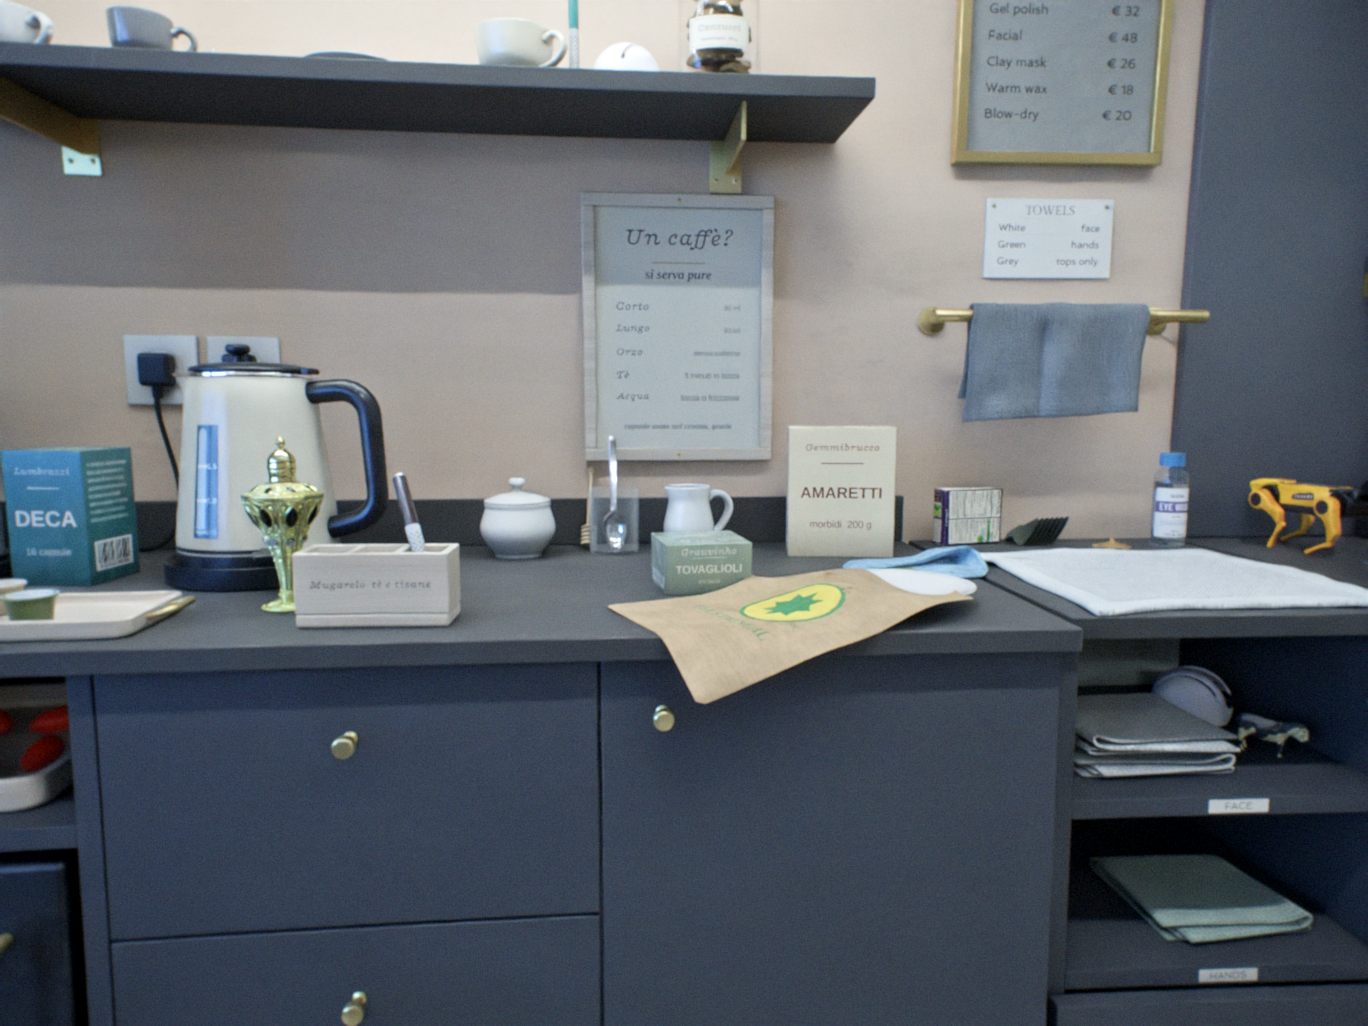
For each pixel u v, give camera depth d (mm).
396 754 772
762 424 1225
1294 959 916
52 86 1012
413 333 1191
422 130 1152
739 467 1249
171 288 1161
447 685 768
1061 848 874
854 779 809
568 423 1222
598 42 1167
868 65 1199
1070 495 1294
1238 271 1254
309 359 1185
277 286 1171
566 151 1180
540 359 1209
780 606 845
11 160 1128
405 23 1146
